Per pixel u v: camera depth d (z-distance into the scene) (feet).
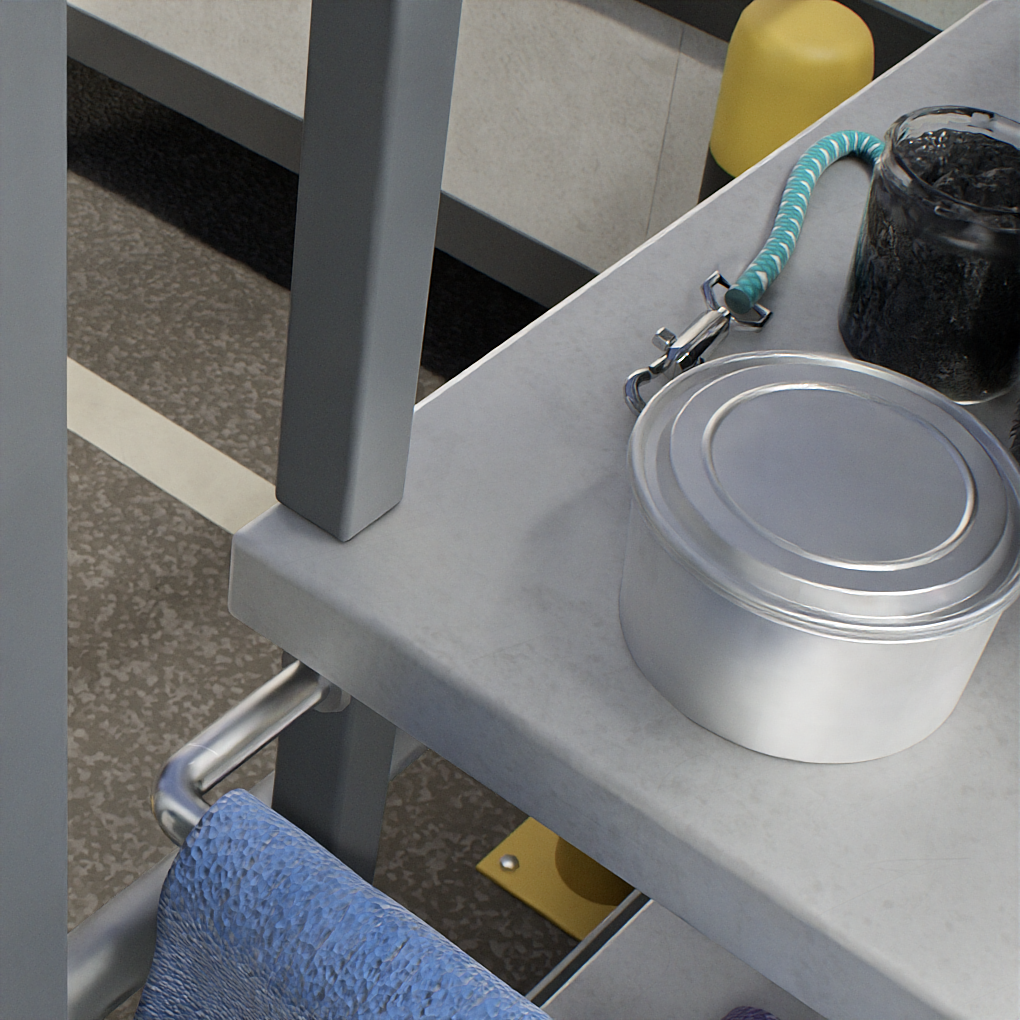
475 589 2.234
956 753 2.074
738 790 2.045
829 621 1.920
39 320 1.460
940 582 1.940
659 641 2.093
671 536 1.997
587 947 4.751
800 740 2.045
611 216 8.124
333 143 1.989
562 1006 3.874
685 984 3.903
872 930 1.927
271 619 2.314
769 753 2.070
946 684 2.018
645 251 2.644
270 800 3.011
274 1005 2.185
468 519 2.306
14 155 1.356
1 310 1.426
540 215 8.381
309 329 2.144
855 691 1.985
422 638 2.186
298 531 2.294
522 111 8.176
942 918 1.935
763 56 5.336
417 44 1.895
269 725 2.347
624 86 7.763
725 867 1.994
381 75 1.902
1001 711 2.112
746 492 2.023
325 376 2.162
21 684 1.674
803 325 2.545
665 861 2.050
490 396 2.447
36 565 1.606
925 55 2.998
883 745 2.053
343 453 2.201
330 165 2.007
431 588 2.235
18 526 1.565
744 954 2.032
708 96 7.513
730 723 2.069
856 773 2.058
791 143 2.823
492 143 8.369
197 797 2.268
